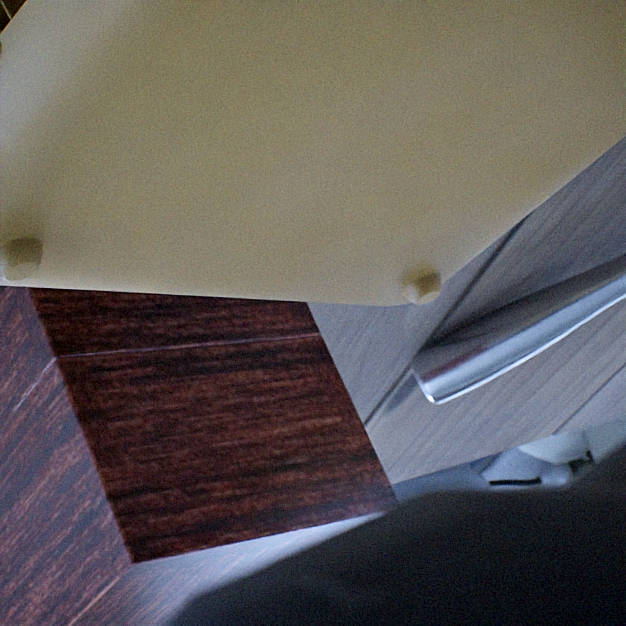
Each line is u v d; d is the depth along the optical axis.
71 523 0.275
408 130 0.184
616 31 0.184
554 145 0.207
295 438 0.300
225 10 0.145
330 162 0.183
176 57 0.149
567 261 0.494
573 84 0.192
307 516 0.290
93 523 0.269
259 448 0.293
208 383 0.295
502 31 0.172
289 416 0.303
